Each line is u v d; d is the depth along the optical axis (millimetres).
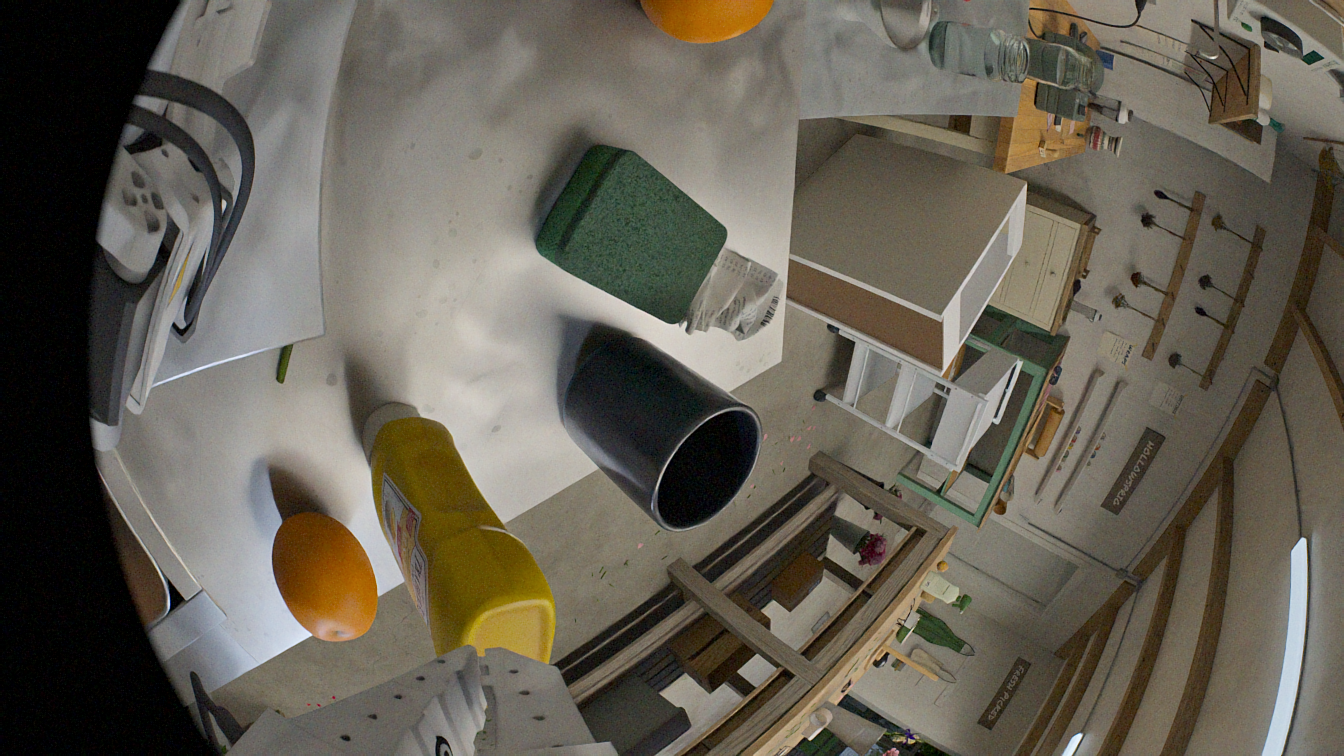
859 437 3309
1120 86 1846
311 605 120
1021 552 5331
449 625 113
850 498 3718
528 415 274
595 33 205
